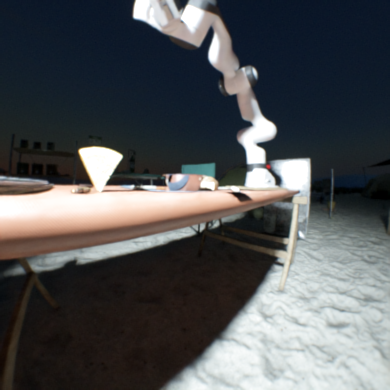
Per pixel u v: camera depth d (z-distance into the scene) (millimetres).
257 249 741
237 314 477
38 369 155
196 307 525
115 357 272
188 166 2044
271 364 257
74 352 248
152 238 1348
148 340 353
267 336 357
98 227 73
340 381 143
